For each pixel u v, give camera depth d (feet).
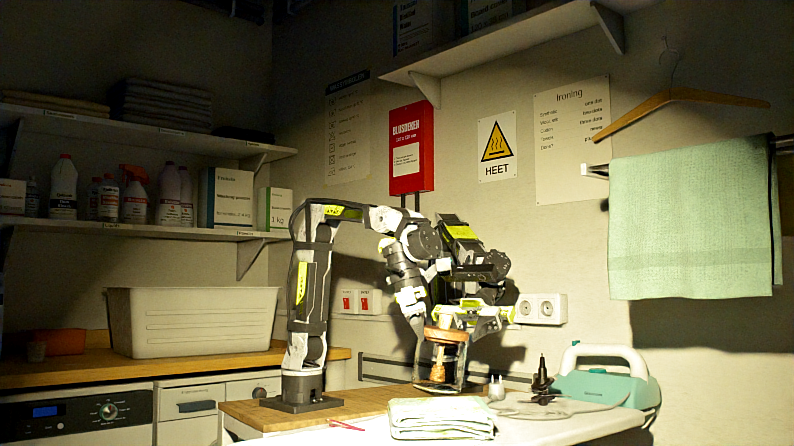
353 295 7.649
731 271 3.262
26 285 7.418
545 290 5.728
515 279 5.992
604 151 5.341
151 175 8.481
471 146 6.525
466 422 3.518
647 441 4.916
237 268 9.148
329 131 8.488
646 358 4.966
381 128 7.660
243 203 8.677
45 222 6.750
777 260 3.182
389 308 7.345
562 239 5.624
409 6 6.628
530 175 5.934
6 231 7.049
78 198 7.865
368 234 7.725
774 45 4.392
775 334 4.280
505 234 6.117
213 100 9.145
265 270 9.484
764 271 3.154
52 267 7.614
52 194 7.129
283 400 4.757
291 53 9.381
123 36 8.372
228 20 9.394
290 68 9.375
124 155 8.270
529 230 5.904
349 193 8.071
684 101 4.861
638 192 3.701
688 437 4.679
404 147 7.088
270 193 8.681
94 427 6.011
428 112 6.925
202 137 7.987
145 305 6.639
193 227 8.505
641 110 4.943
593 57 5.495
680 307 4.788
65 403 5.865
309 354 4.745
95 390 6.049
